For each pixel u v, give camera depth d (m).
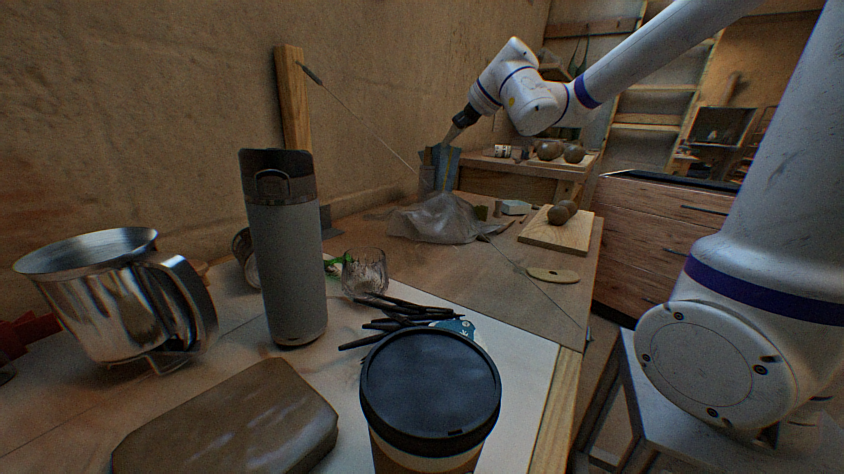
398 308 0.420
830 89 0.276
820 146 0.284
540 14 2.041
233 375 0.327
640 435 0.515
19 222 0.400
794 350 0.316
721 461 0.460
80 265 0.328
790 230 0.308
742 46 6.025
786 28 5.666
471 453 0.171
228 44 0.550
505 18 1.564
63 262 0.314
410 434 0.152
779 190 0.312
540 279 0.606
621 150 2.221
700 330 0.368
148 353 0.354
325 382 0.352
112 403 0.314
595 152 2.000
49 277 0.260
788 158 0.305
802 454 0.464
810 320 0.304
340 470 0.266
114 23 0.426
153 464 0.241
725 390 0.352
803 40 5.608
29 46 0.372
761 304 0.322
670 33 0.510
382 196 1.060
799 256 0.307
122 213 0.486
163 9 0.465
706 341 0.364
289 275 0.348
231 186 0.618
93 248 0.334
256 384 0.316
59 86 0.399
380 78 0.904
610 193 1.577
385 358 0.206
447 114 1.306
